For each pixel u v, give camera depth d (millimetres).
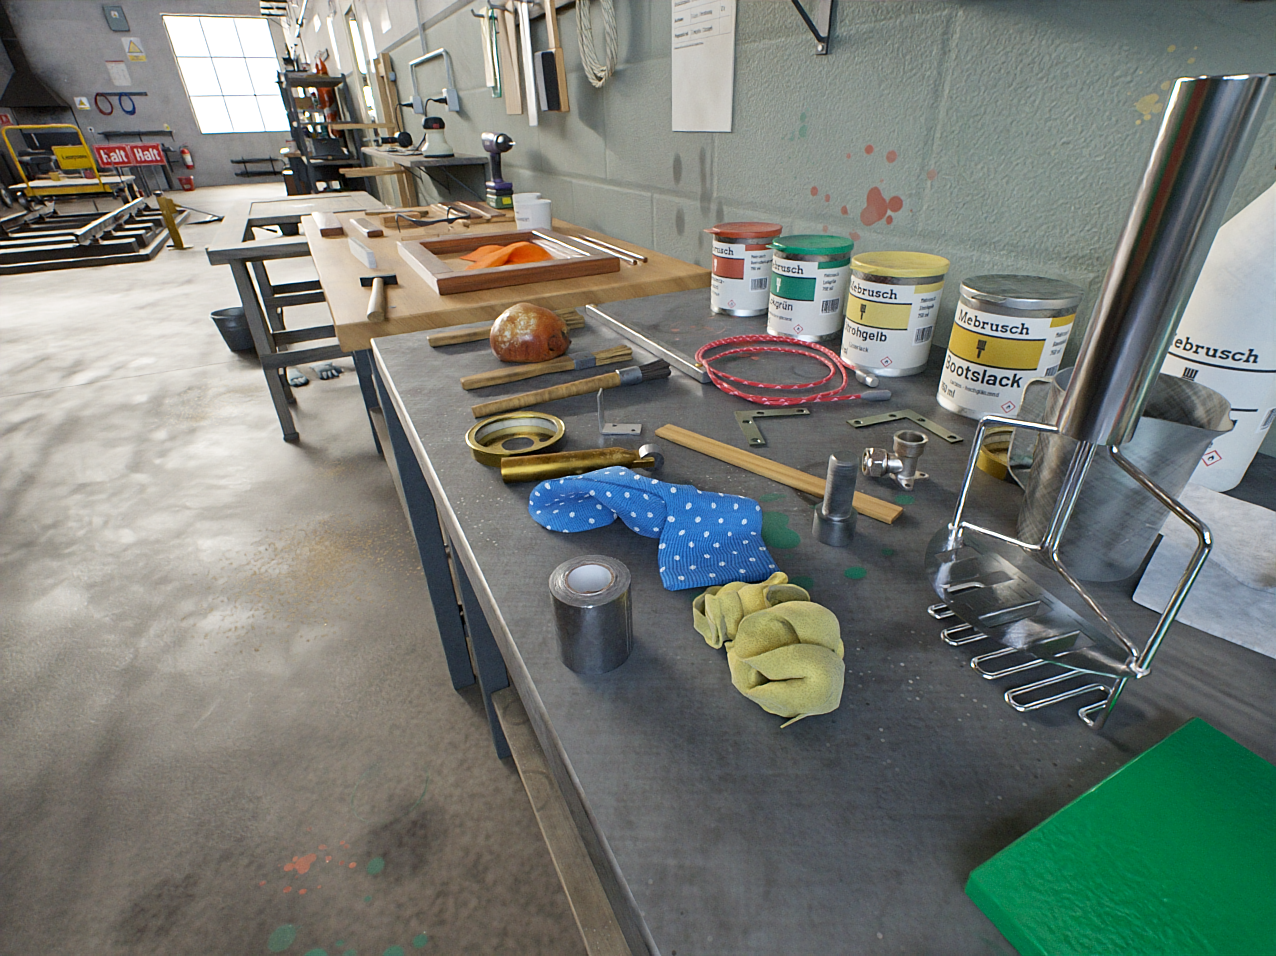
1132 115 597
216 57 13266
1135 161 604
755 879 258
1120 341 256
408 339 907
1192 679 342
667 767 304
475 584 465
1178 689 336
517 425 640
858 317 729
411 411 682
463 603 1110
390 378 772
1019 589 334
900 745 311
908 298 690
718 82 1119
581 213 1812
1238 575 406
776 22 966
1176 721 319
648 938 242
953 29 727
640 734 320
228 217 2925
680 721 326
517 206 1659
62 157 8740
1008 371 596
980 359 605
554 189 1950
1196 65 547
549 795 1026
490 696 1219
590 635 340
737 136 1115
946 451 574
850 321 744
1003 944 236
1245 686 337
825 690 309
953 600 328
